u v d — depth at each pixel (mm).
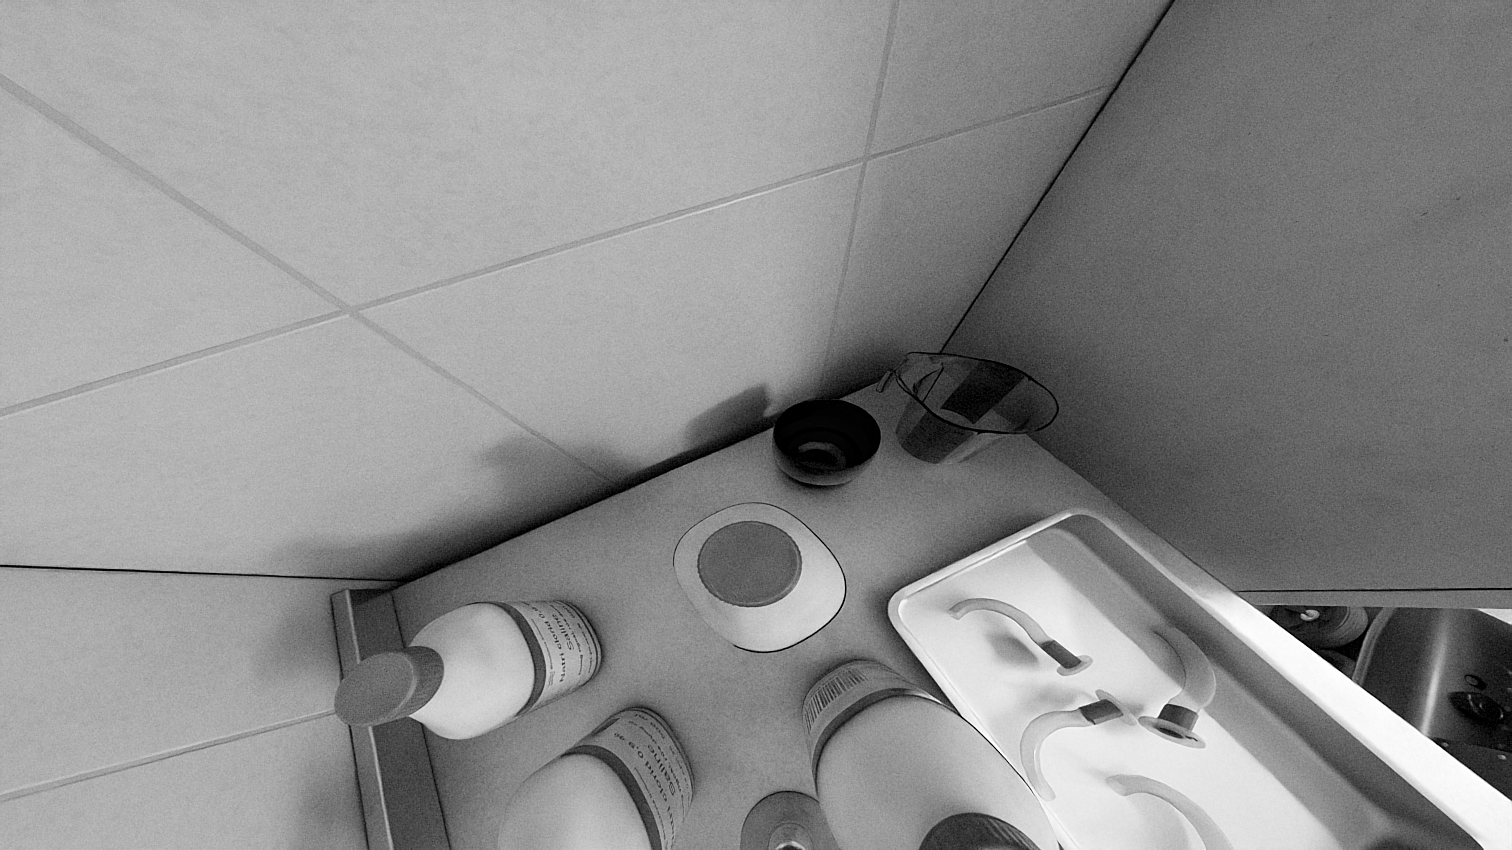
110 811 191
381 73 124
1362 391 261
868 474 433
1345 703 315
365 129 133
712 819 293
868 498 419
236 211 136
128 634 232
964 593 366
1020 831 145
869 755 187
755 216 232
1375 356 248
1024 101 248
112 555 234
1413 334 231
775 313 319
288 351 182
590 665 324
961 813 149
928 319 458
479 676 229
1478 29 171
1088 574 371
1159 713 315
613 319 250
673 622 363
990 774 178
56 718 194
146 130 114
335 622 335
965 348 521
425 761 313
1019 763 302
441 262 178
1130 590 361
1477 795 285
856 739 197
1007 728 313
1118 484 455
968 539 392
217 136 121
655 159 181
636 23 140
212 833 213
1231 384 315
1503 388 218
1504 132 179
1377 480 280
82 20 97
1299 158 227
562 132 157
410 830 275
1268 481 334
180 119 115
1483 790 286
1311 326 262
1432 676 805
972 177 286
